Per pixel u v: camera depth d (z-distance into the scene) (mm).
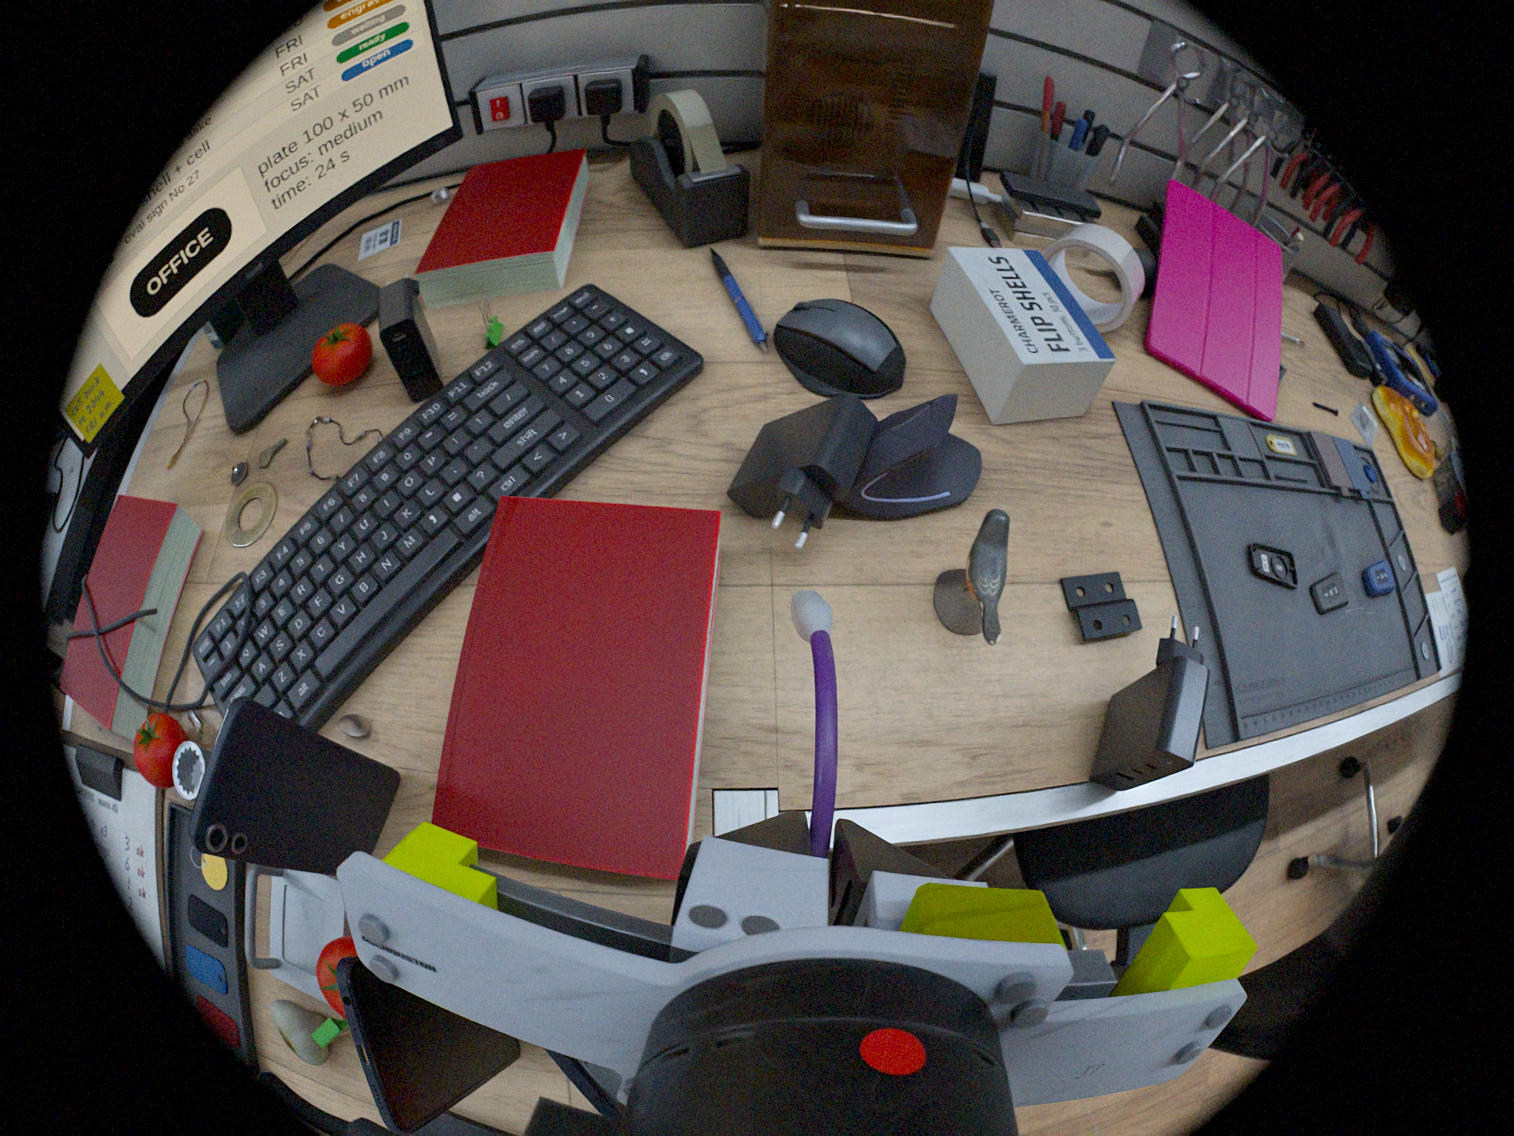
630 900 319
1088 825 633
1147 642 394
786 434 396
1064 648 391
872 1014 63
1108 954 978
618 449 444
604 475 435
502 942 79
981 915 83
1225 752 359
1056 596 407
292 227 412
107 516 445
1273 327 489
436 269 473
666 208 542
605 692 325
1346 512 459
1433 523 476
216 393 475
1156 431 466
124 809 286
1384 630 400
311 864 253
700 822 341
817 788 163
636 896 320
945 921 82
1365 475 467
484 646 332
